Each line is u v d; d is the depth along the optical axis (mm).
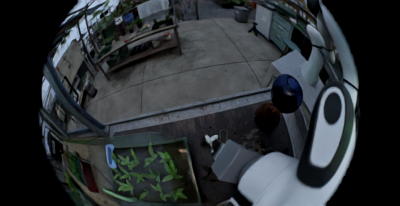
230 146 175
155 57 1812
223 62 1627
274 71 525
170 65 1676
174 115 434
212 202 276
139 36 1277
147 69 1694
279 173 82
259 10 1558
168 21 1291
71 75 871
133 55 1677
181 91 1449
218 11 2833
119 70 1805
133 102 1439
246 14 2088
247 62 1616
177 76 1564
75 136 388
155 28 1288
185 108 433
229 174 148
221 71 1550
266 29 1760
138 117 423
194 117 417
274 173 86
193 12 2691
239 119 401
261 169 107
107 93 1582
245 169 144
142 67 1734
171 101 1397
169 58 1756
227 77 1498
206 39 1937
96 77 1898
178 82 1516
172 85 1502
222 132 386
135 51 1645
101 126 383
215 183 310
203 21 2380
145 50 1687
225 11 2853
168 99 1413
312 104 388
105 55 1248
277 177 78
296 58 547
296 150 321
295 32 1071
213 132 389
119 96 1515
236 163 149
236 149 156
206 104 439
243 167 151
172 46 1638
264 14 1500
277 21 1265
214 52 1742
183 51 1807
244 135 374
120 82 1648
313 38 221
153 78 1591
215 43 1860
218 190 297
